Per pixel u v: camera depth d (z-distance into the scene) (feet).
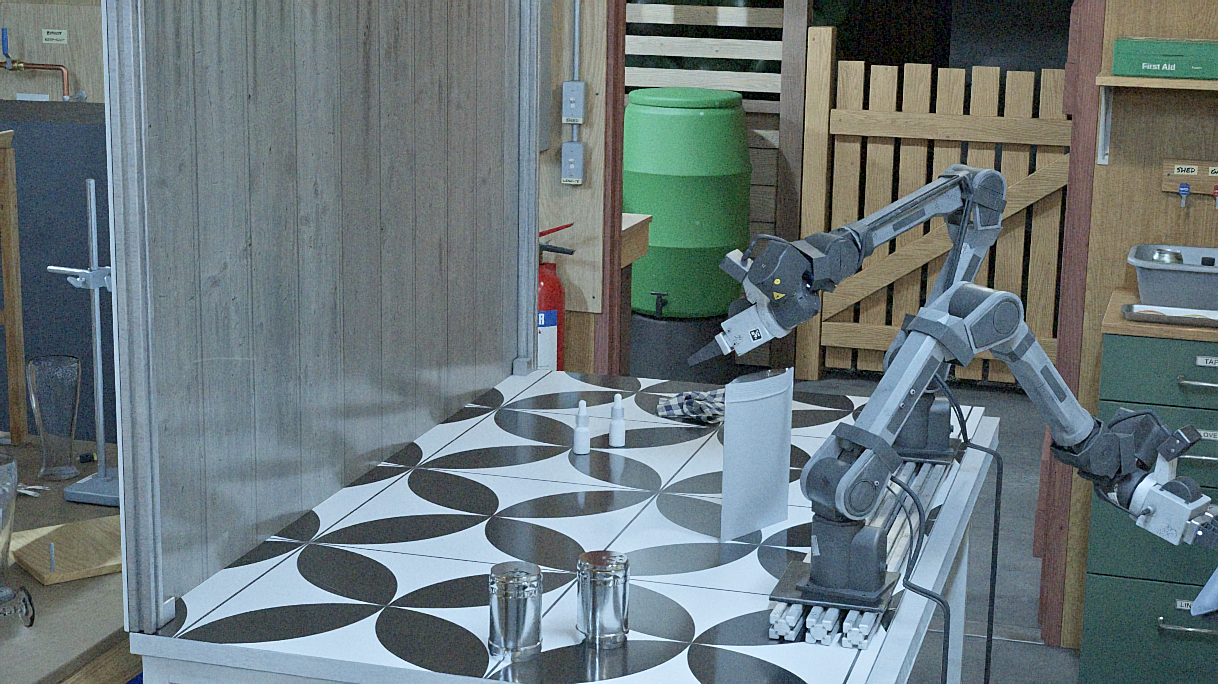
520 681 7.154
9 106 13.992
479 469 9.805
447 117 10.406
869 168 23.924
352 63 9.171
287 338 8.724
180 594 7.943
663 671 7.271
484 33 10.851
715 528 8.945
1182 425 13.783
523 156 11.570
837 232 9.446
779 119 24.306
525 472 9.768
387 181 9.686
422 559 8.455
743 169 23.176
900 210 9.445
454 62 10.443
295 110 8.622
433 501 9.271
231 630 7.599
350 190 9.262
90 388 13.412
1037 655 15.649
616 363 16.598
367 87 9.360
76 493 9.485
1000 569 17.671
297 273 8.771
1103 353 13.847
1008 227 23.566
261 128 8.318
